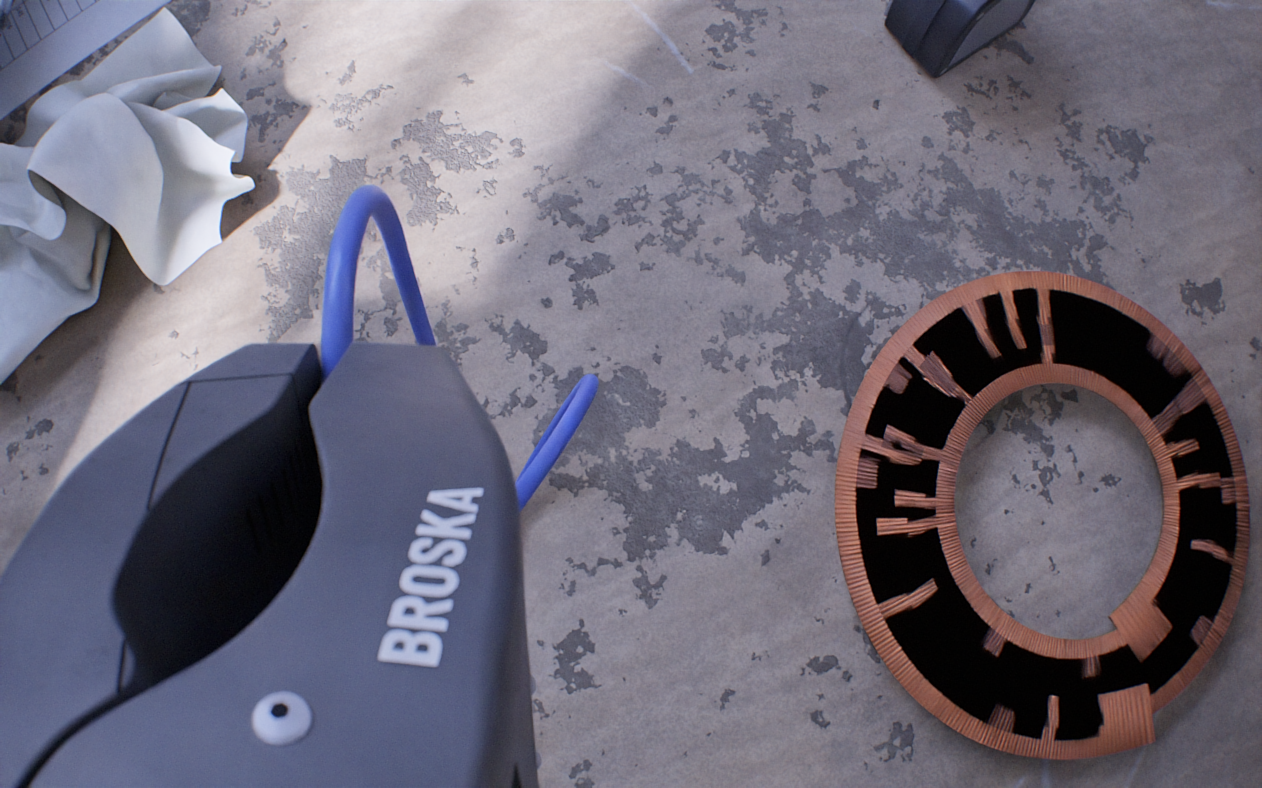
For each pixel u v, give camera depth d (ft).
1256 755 1.324
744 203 1.458
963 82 1.547
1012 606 1.351
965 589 1.297
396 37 1.479
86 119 1.216
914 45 1.499
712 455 1.366
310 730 0.323
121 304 1.344
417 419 0.475
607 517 1.335
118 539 0.385
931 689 1.262
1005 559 1.366
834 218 1.465
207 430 0.457
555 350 1.382
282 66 1.453
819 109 1.508
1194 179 1.551
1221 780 1.311
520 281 1.401
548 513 1.329
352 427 0.465
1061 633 1.347
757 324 1.415
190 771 0.305
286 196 1.403
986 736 1.252
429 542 0.394
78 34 1.441
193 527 0.440
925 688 1.262
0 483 1.266
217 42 1.456
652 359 1.391
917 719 1.303
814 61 1.529
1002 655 1.280
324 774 0.310
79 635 0.344
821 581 1.338
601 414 1.366
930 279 1.456
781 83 1.513
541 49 1.493
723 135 1.482
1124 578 1.374
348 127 1.436
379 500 0.415
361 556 0.387
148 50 1.378
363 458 0.441
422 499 0.418
